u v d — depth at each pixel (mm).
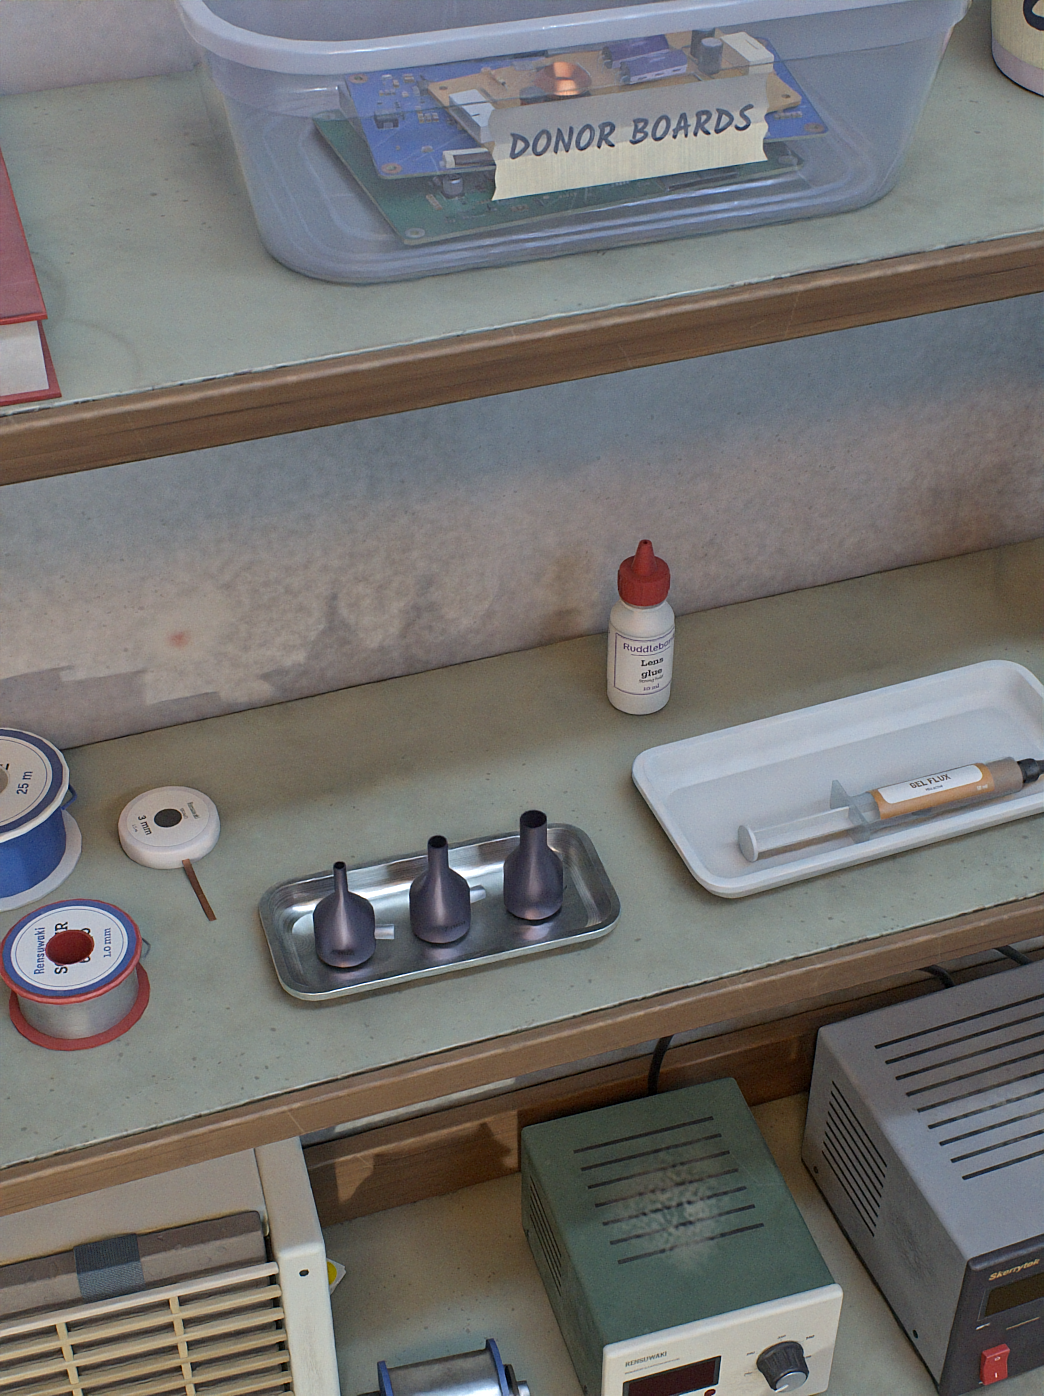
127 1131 792
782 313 658
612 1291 1076
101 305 645
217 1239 954
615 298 648
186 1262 955
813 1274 1083
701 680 989
